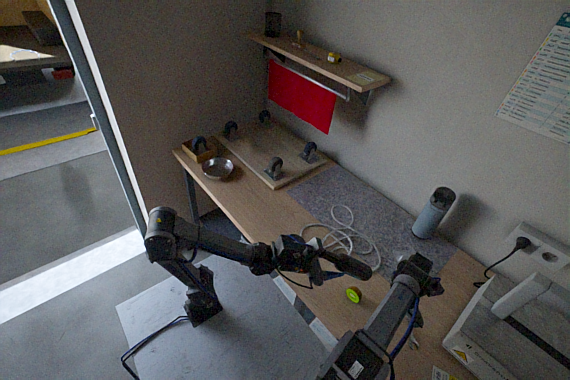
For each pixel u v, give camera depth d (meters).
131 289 1.857
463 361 0.855
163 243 0.596
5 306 1.716
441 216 1.117
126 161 1.582
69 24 1.182
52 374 1.497
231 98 1.694
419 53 1.050
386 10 1.081
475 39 0.909
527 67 0.840
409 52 1.076
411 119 1.172
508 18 0.834
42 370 1.506
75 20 1.128
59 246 2.041
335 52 1.180
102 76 1.194
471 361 0.833
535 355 0.786
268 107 1.898
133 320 0.855
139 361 0.779
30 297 1.763
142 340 0.813
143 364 0.775
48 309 1.725
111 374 1.514
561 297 0.711
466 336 0.813
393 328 0.520
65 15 1.160
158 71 1.330
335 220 1.261
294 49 1.308
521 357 0.779
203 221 1.951
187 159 1.492
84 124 3.116
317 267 0.815
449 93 1.025
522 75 0.854
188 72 1.429
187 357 0.796
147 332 0.834
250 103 1.814
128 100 1.315
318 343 0.854
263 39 1.380
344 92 1.378
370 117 1.320
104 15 1.087
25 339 1.603
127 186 1.783
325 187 1.426
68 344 1.599
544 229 0.967
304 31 1.420
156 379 0.753
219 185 1.368
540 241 0.945
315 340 0.860
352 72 1.156
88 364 1.539
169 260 0.628
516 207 1.003
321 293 1.007
